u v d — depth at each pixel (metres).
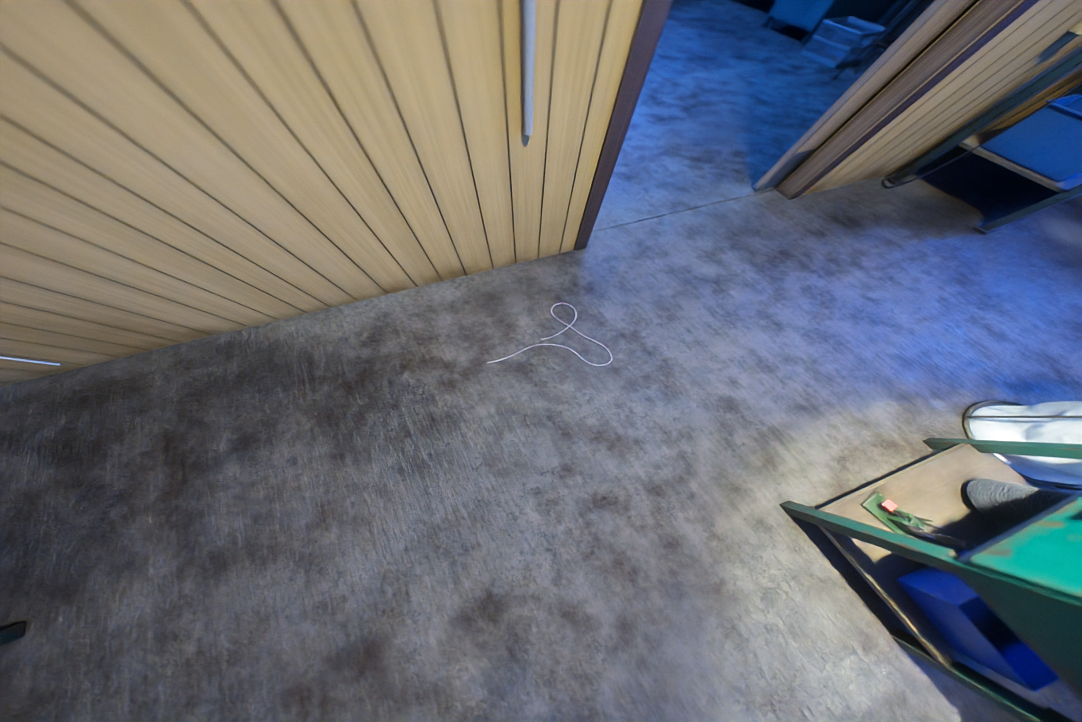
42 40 0.320
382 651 0.596
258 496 0.720
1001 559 0.401
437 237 0.814
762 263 1.104
